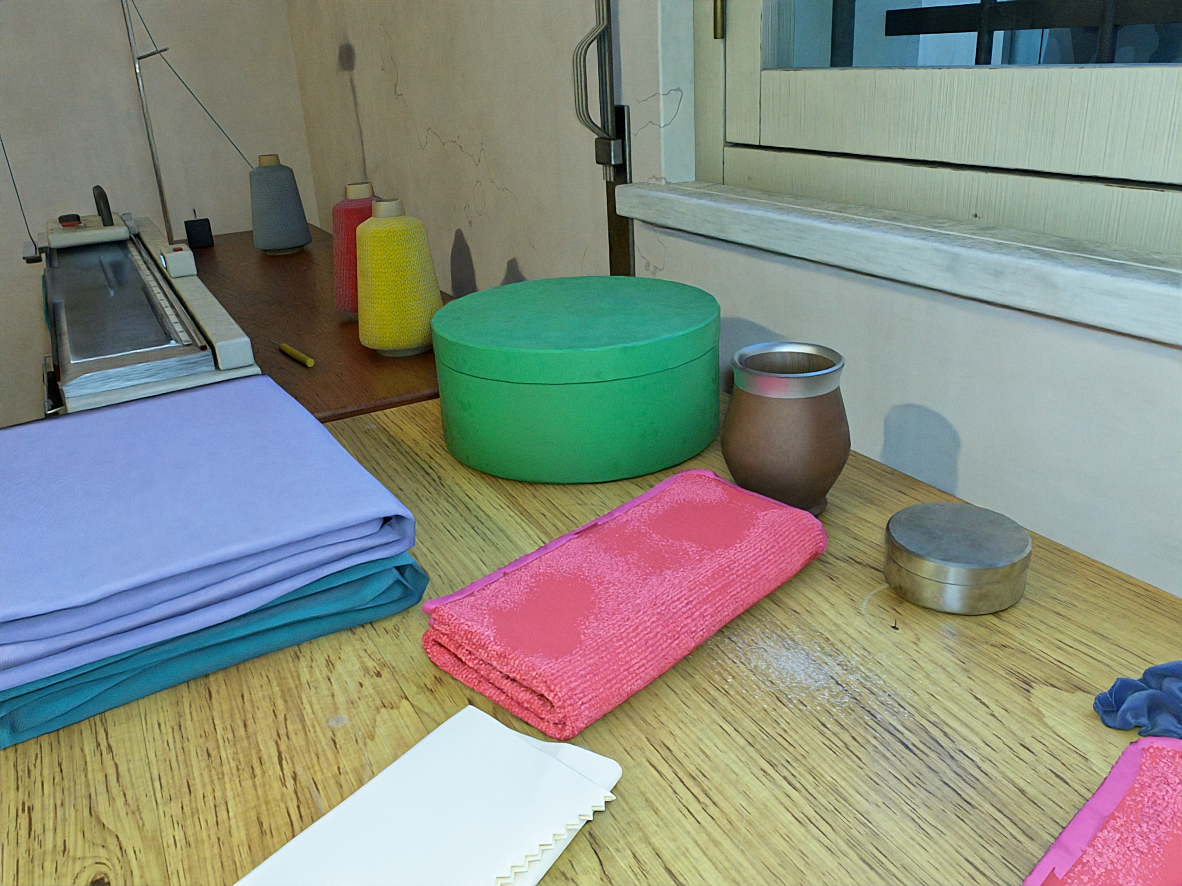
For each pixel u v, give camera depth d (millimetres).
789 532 500
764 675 436
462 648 434
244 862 348
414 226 1032
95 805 379
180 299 1165
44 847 360
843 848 340
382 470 676
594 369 605
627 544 493
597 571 468
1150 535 526
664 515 520
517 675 404
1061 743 384
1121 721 387
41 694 418
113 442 604
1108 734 388
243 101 1949
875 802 360
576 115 985
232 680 453
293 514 489
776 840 346
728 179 843
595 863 340
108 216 1555
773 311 774
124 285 1255
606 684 399
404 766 372
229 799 379
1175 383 494
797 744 392
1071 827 305
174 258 1225
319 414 914
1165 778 319
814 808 359
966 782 367
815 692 423
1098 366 531
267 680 451
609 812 363
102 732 421
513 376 613
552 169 1060
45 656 420
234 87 1933
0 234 1814
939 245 568
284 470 545
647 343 609
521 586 456
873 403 696
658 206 824
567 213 1052
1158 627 454
